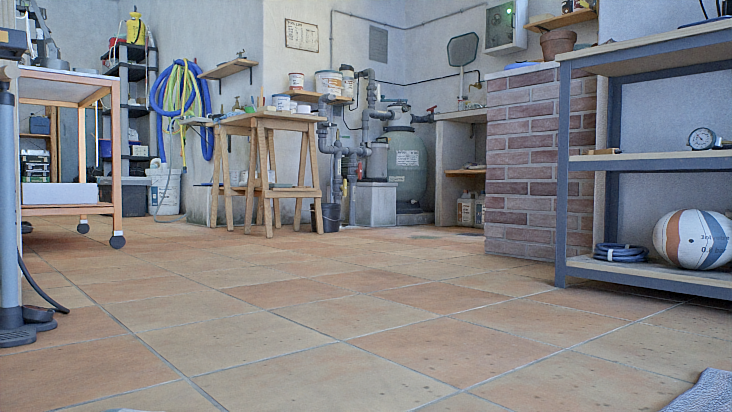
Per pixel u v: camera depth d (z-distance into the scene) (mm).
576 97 2042
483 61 4094
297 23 4025
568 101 1569
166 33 5515
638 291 1561
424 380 838
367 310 1301
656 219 1734
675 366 912
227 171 3432
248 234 3212
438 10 4459
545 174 2152
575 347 1016
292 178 4064
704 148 1313
